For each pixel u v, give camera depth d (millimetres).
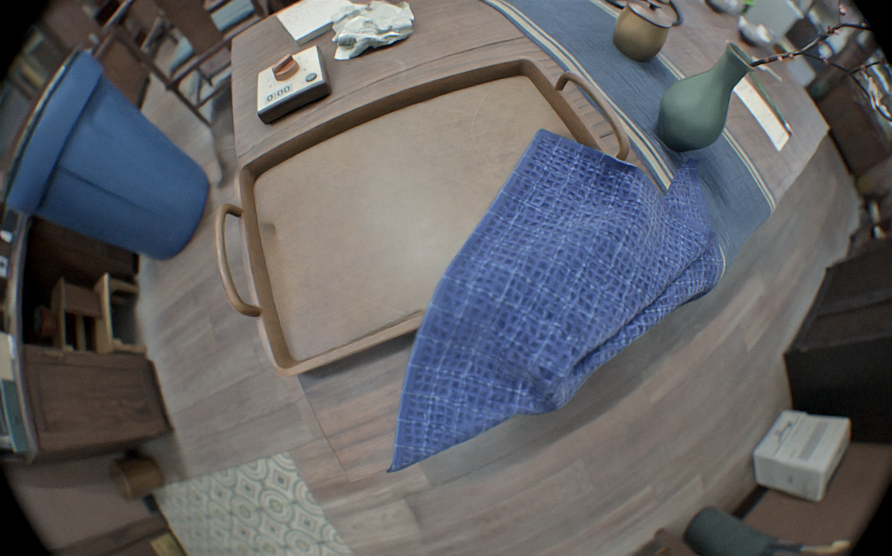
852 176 1105
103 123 446
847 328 486
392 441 225
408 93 271
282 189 269
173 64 804
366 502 852
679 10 342
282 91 276
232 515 819
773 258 973
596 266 222
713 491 767
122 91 1076
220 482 854
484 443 892
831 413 495
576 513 815
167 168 826
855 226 981
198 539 765
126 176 617
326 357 215
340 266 250
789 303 919
